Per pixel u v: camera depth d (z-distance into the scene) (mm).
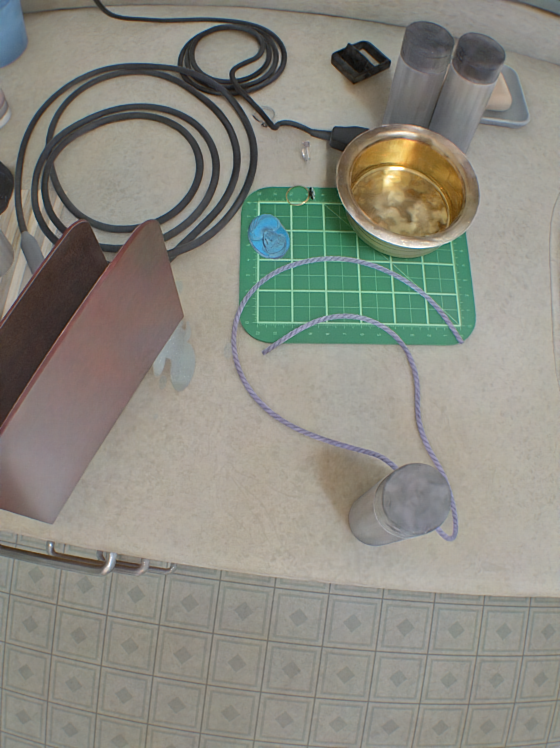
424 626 1175
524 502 463
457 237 516
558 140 552
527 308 504
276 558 452
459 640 1167
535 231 523
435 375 488
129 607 1178
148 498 462
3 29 515
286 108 551
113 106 544
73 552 1203
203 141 540
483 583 448
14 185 522
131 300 385
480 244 518
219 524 458
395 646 1165
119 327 389
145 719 1120
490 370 490
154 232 363
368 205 520
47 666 1141
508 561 452
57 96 551
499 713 1124
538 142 550
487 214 526
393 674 1150
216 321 497
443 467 470
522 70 575
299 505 462
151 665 1149
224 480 466
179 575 1196
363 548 454
